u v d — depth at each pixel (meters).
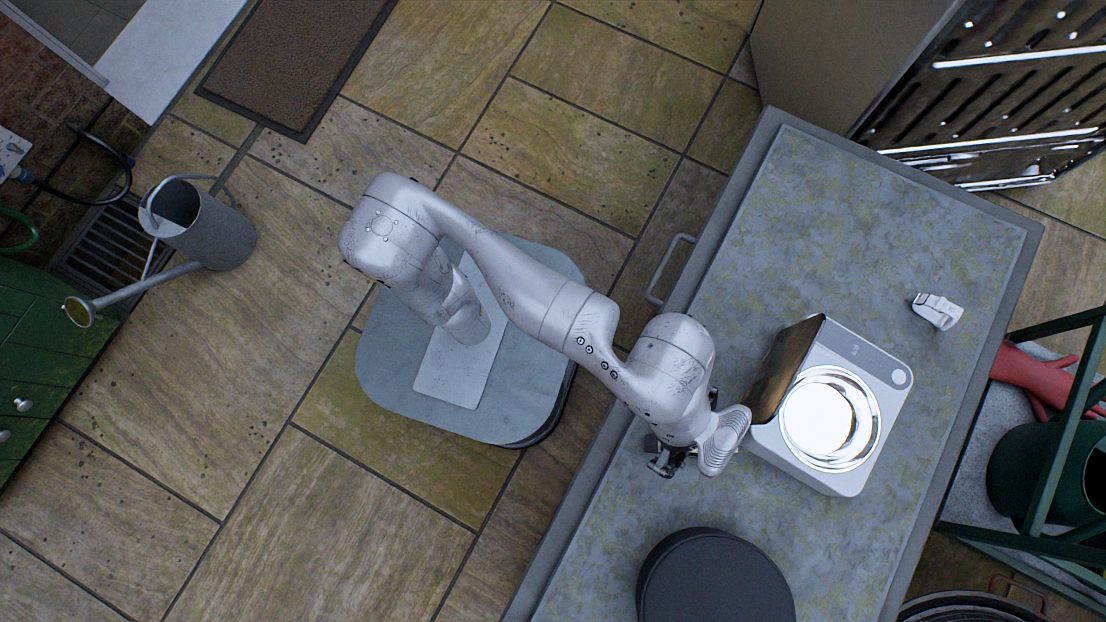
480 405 1.283
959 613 1.095
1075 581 1.296
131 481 1.566
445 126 1.786
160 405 1.612
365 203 0.588
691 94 1.783
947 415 0.987
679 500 0.970
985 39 0.989
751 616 0.825
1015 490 1.258
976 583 1.437
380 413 1.586
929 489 0.975
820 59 1.330
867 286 1.044
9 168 1.380
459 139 1.774
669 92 1.787
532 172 1.740
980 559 1.450
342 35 1.856
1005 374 1.385
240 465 1.566
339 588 1.485
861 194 1.086
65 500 1.560
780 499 0.965
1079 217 1.648
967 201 1.092
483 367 1.293
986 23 0.949
